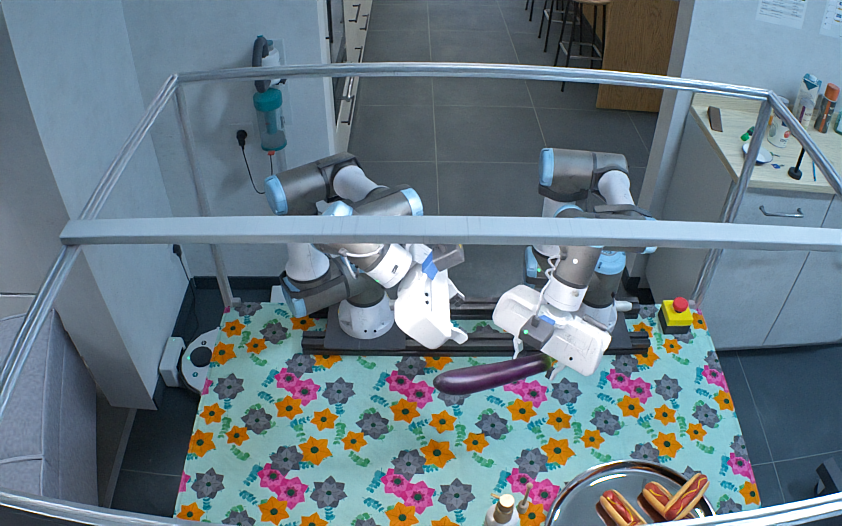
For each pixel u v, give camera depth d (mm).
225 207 2368
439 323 912
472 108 3717
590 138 3479
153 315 2205
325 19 2327
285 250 2513
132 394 2145
